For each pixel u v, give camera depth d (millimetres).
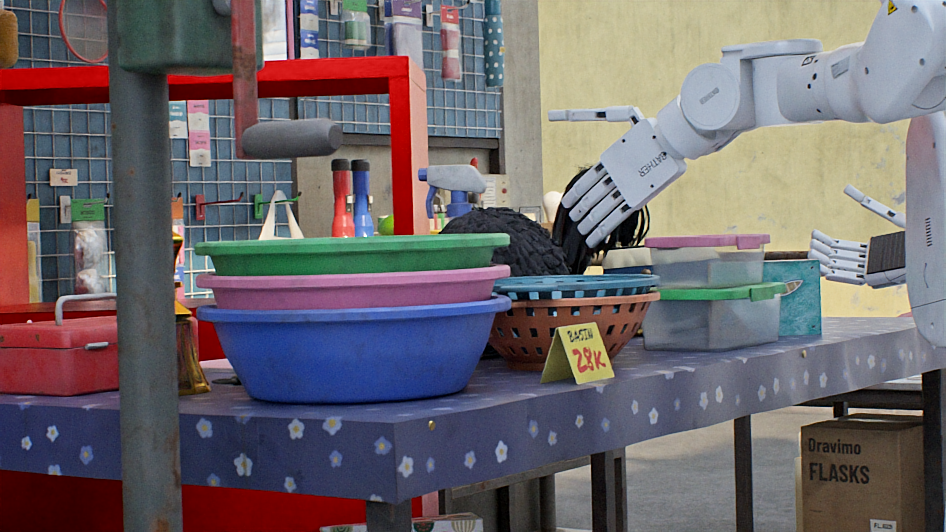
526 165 5337
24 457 1793
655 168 2139
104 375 1877
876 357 2421
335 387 1668
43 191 3723
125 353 1431
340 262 1642
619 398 1845
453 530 2313
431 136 4880
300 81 3386
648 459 6887
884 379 2446
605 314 1951
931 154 1952
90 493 3021
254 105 1384
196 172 4102
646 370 1952
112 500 3019
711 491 6053
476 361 1756
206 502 3012
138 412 1429
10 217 3315
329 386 1669
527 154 5342
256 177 4271
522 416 1697
